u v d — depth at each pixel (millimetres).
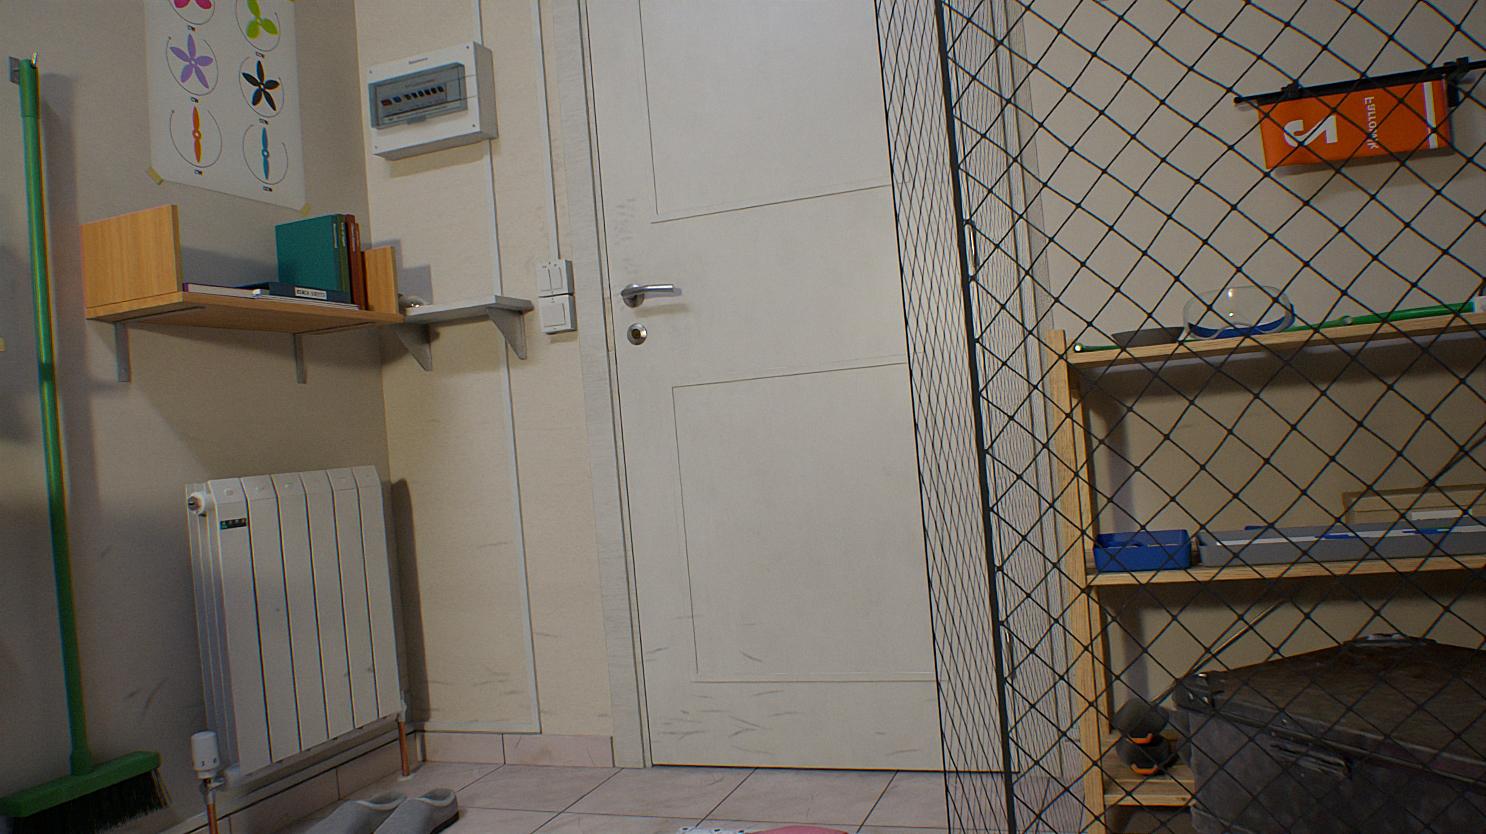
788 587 2304
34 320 1798
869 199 2229
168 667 1992
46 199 1835
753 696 2336
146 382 2004
